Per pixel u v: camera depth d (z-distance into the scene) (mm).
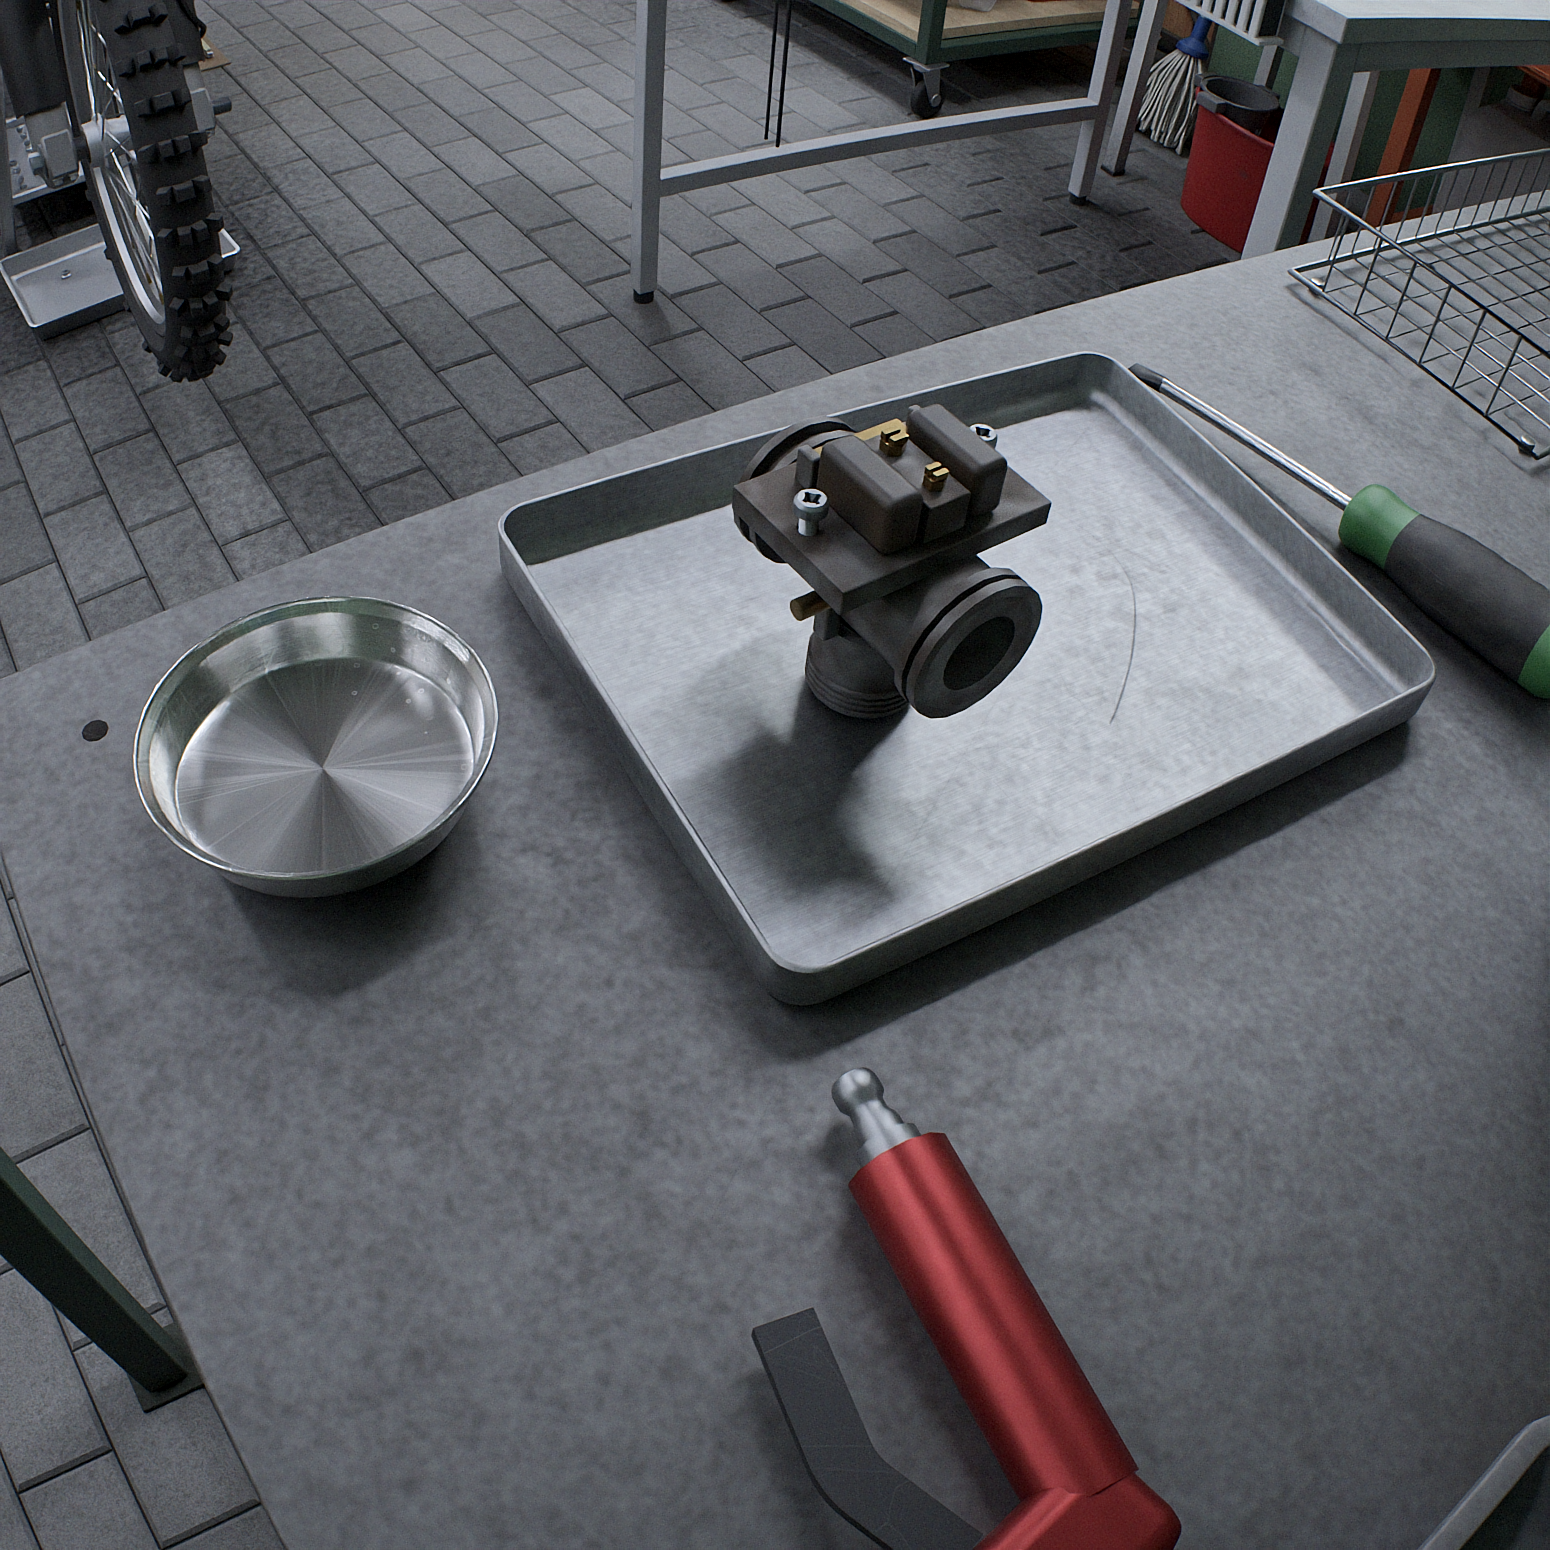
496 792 399
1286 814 409
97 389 1952
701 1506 281
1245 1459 289
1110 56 2187
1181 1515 281
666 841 392
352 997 356
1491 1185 333
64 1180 1207
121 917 366
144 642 430
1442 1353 304
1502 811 414
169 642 430
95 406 1925
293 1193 321
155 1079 337
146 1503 1030
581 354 2032
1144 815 403
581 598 447
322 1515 274
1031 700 429
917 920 377
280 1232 315
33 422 1901
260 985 356
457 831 390
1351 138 2019
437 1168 328
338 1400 291
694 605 447
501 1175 328
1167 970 373
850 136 2091
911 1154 309
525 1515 278
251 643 399
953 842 394
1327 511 503
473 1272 313
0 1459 1039
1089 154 2344
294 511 1788
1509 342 603
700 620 443
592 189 2359
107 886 372
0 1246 812
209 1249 311
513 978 362
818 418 396
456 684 399
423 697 404
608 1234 321
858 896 381
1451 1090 351
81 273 2159
